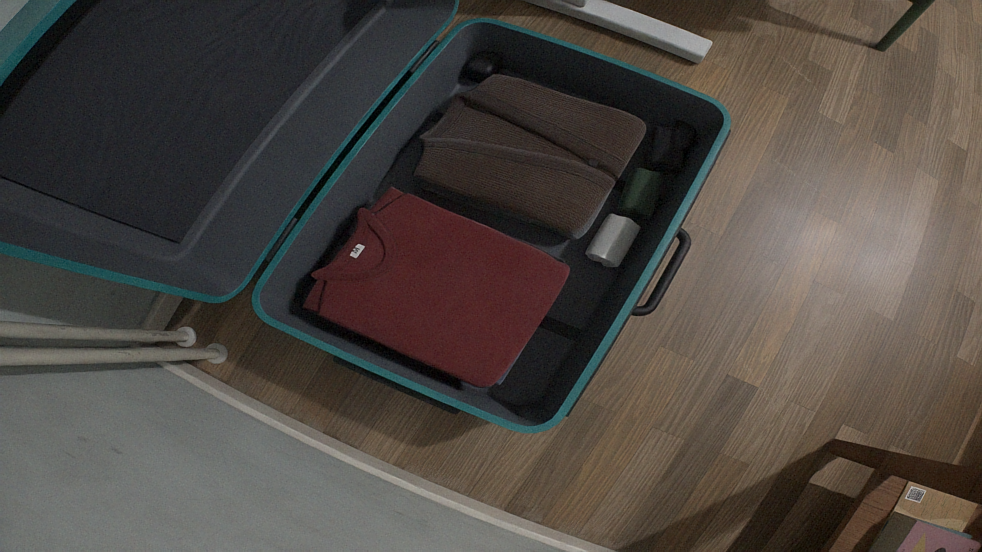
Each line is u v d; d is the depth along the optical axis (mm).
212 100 560
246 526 431
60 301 569
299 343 825
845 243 853
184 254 667
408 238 738
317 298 724
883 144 884
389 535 555
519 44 776
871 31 928
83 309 621
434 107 839
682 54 883
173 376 749
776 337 829
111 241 540
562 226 718
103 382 580
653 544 779
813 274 845
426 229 738
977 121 900
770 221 858
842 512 783
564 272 723
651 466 799
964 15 956
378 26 728
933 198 869
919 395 813
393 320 716
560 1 878
